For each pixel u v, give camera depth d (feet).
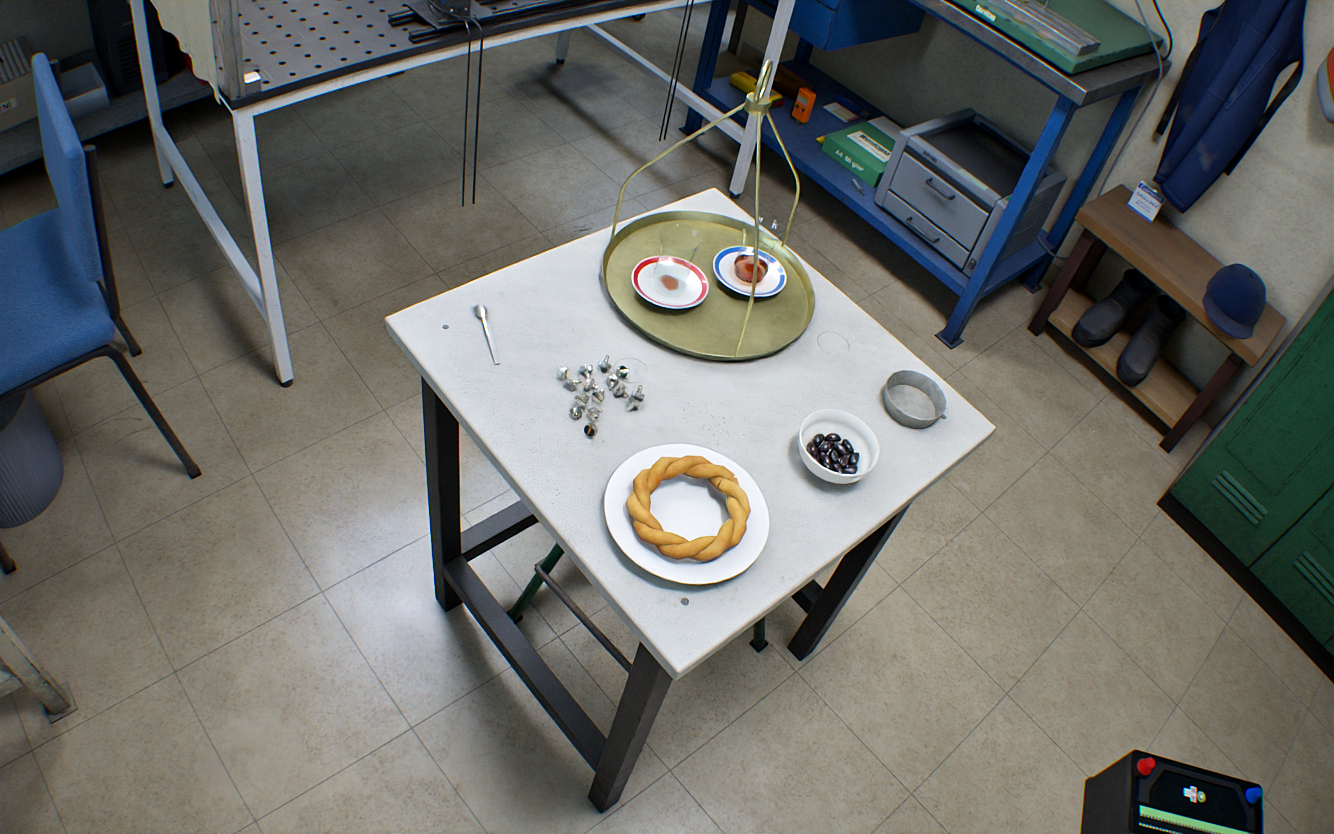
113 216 7.283
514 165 8.590
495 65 9.821
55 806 4.148
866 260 8.546
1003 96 8.338
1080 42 5.802
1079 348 8.317
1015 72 8.106
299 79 4.716
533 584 5.178
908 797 5.184
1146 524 6.978
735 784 5.095
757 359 3.987
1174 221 7.458
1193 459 6.928
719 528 3.356
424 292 7.265
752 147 8.363
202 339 6.549
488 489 6.151
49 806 4.137
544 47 10.269
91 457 5.681
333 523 5.755
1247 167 6.652
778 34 7.414
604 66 10.168
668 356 3.905
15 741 4.313
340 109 8.820
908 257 8.711
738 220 4.531
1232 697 5.970
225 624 5.142
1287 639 6.415
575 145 8.976
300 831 4.447
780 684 5.571
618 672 5.450
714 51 8.702
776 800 5.065
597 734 4.569
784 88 9.228
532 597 5.299
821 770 5.229
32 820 4.052
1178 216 7.404
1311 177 6.198
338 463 6.063
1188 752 5.615
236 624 5.159
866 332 4.233
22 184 7.390
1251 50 5.886
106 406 5.979
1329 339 5.270
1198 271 6.994
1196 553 6.865
